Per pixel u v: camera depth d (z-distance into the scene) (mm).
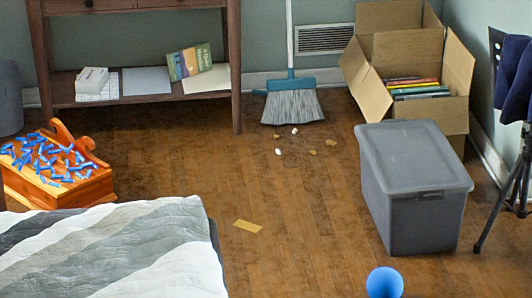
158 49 4783
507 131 4126
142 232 2855
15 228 2876
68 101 4429
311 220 4004
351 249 3839
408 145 3920
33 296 2646
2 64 4637
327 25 4835
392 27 4831
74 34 4693
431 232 3764
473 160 4384
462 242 3874
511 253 3815
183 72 4585
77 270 2737
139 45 4761
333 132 4598
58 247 2822
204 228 2911
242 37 4812
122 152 4459
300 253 3819
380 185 3686
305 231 3940
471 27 4475
